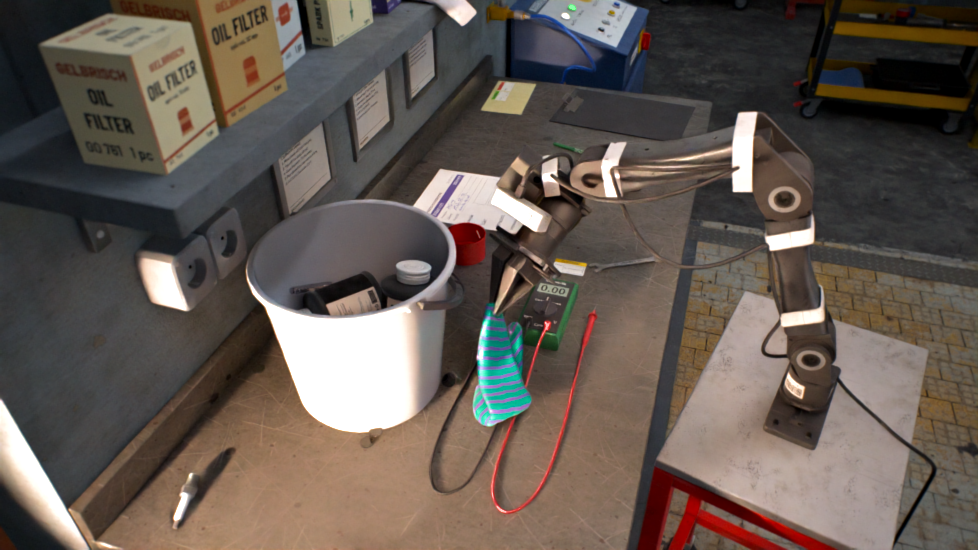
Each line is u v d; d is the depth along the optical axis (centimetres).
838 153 358.0
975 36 342.0
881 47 475.9
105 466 91.5
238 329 112.2
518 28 219.2
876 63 385.2
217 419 105.4
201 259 92.9
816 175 340.9
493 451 100.5
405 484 96.1
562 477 97.0
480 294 128.6
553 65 222.5
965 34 342.7
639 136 178.3
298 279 107.8
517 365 109.4
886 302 264.9
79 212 61.6
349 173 139.9
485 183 160.4
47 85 72.0
